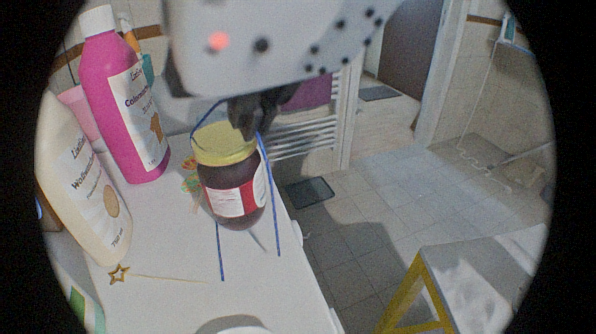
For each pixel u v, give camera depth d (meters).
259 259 0.279
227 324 0.220
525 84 1.592
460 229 1.298
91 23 0.264
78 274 0.253
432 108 1.820
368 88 3.150
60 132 0.191
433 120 1.847
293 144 1.378
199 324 0.219
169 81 0.098
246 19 0.065
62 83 0.687
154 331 0.211
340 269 1.151
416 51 2.623
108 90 0.297
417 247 1.226
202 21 0.060
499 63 1.774
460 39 1.488
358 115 2.518
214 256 0.282
